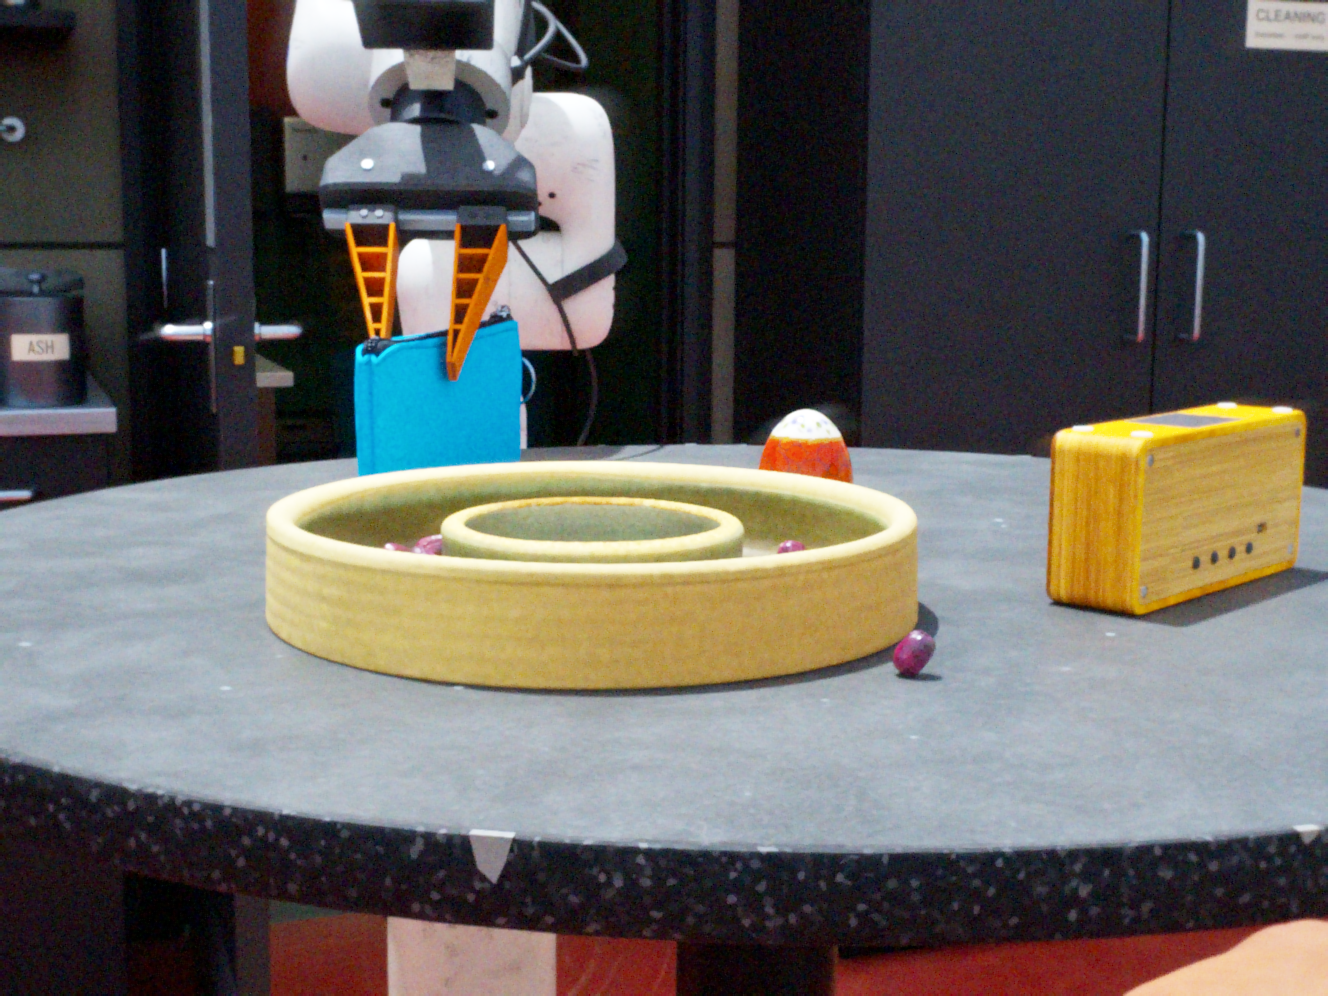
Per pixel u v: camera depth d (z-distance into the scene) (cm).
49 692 63.2
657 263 330.2
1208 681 65.9
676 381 327.5
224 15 212.9
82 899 245.6
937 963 302.6
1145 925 49.7
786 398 309.4
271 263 627.7
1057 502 77.2
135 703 61.9
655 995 289.6
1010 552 89.6
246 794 52.7
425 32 95.3
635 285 498.4
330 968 298.6
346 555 66.5
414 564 64.8
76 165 288.9
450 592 64.3
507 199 97.7
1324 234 307.6
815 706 62.3
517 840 49.4
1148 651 70.2
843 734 59.0
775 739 58.4
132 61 288.1
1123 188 293.8
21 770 55.6
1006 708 62.2
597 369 531.3
